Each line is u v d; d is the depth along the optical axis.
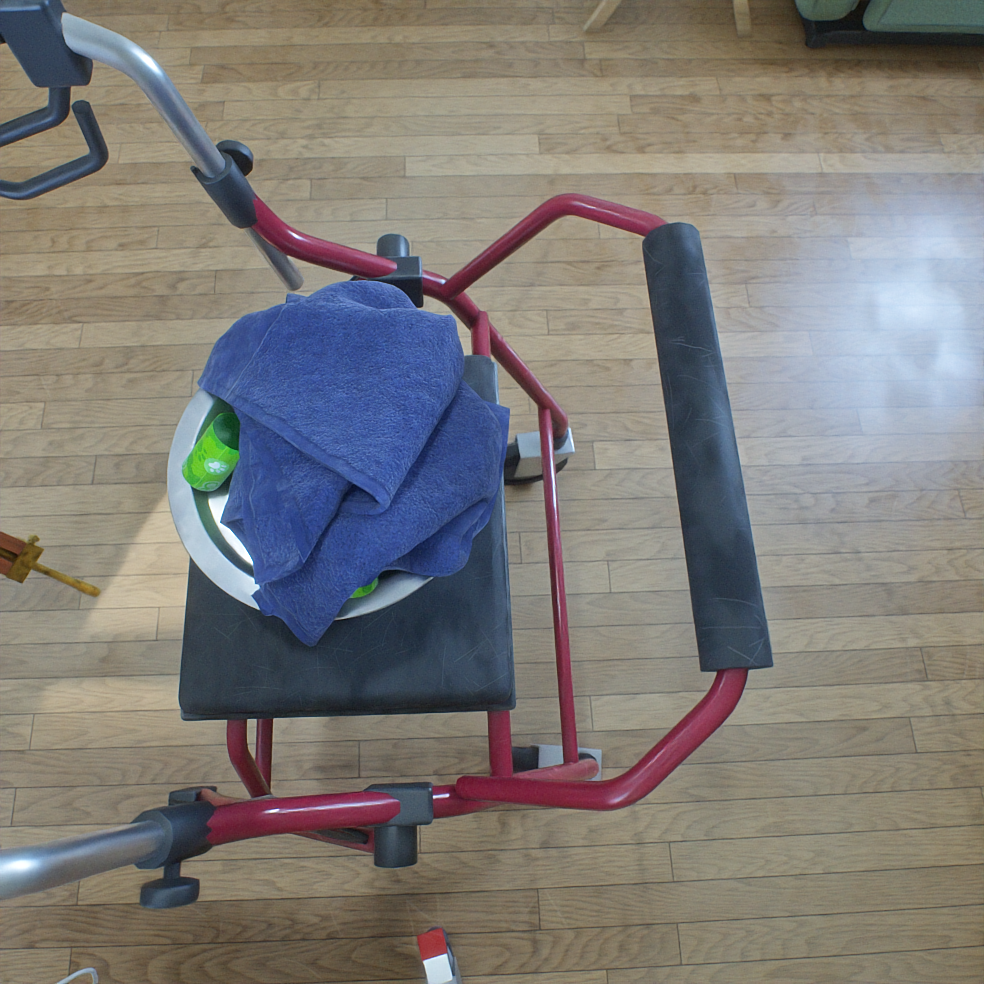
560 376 1.345
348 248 0.665
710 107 1.567
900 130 1.557
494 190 1.482
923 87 1.601
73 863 0.331
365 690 0.594
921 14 1.464
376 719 1.144
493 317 1.383
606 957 1.041
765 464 1.295
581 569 1.227
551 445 0.967
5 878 0.300
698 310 0.489
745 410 1.329
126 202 1.459
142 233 1.435
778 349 1.372
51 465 1.272
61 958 1.028
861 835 1.099
